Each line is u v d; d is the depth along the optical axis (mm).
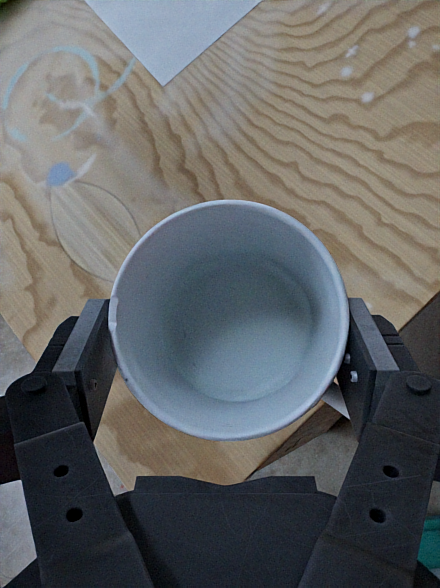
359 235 285
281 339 188
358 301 137
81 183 348
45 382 103
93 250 333
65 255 338
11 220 358
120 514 70
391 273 275
